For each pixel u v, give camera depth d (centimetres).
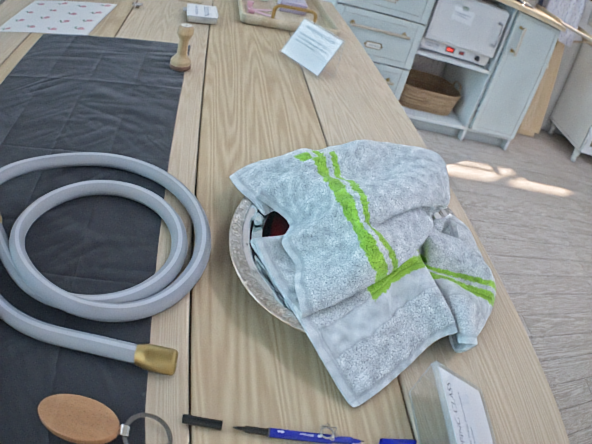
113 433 27.4
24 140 49.9
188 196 47.3
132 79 66.5
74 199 44.8
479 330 41.8
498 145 269.4
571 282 182.9
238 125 63.2
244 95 70.4
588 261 199.6
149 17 89.0
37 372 30.1
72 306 32.9
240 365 35.9
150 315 36.3
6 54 65.8
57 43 71.8
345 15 204.4
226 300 40.5
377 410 35.4
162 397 32.0
